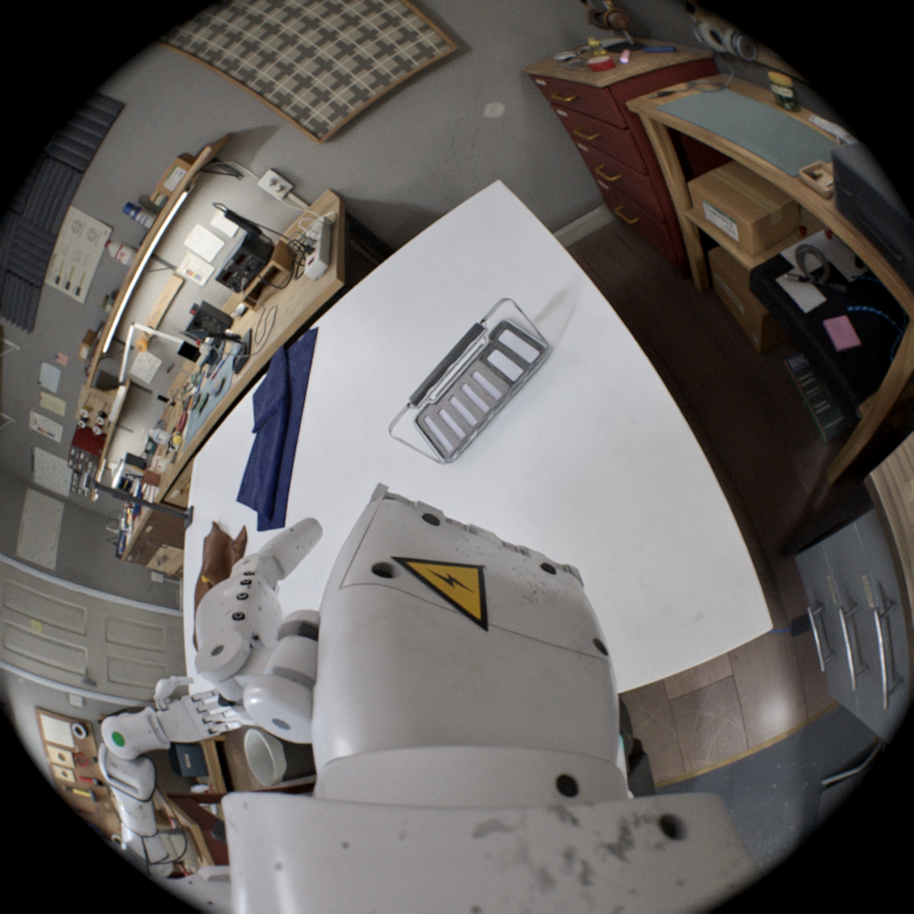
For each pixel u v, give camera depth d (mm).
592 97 648
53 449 1593
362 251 1375
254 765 1178
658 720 803
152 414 1736
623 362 389
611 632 312
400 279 701
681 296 1152
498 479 435
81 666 1561
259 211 1104
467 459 469
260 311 1137
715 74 443
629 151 753
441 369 385
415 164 1115
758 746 589
